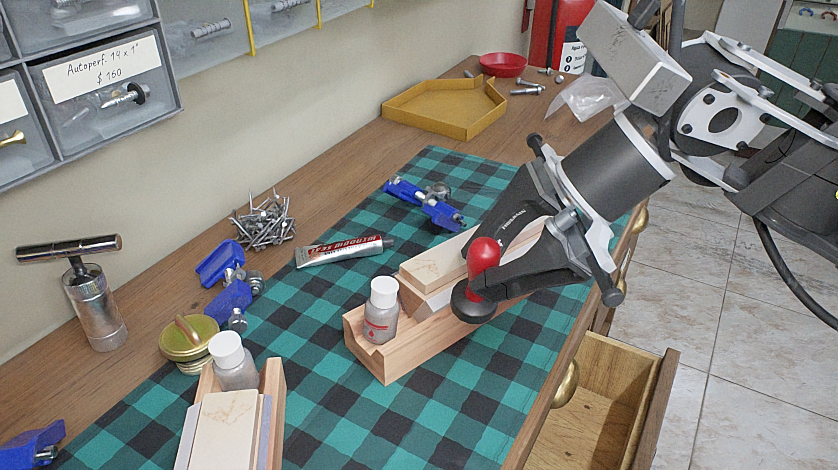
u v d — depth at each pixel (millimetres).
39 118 362
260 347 555
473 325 569
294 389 515
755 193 338
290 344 559
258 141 752
